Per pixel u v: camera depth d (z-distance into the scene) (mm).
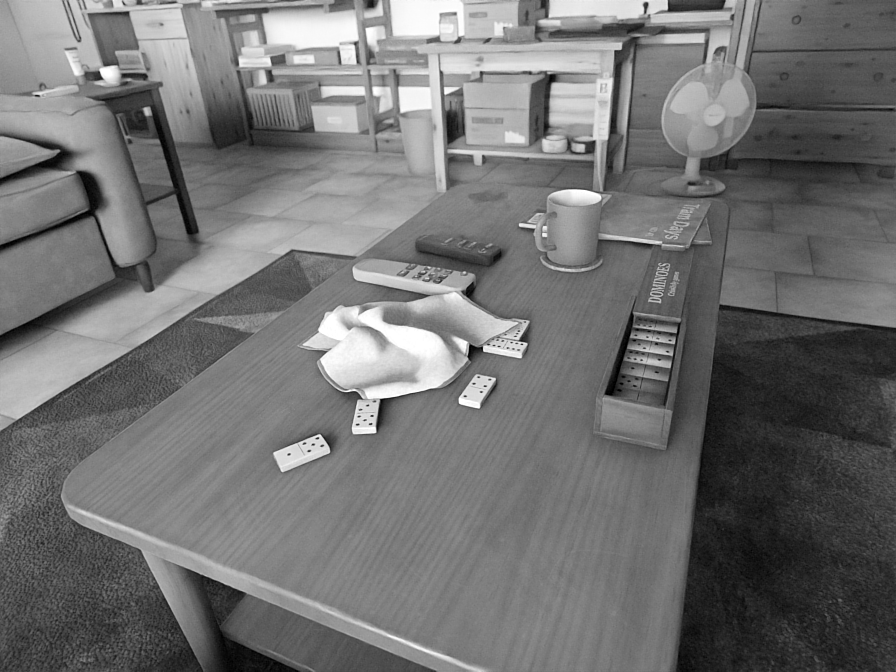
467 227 1070
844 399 1255
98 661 851
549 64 2232
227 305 1804
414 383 641
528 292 837
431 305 799
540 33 2553
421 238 985
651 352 651
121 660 851
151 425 626
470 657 392
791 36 2365
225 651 727
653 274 766
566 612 416
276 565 464
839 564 916
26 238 1536
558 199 908
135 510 523
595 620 409
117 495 540
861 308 1582
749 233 2059
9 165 1421
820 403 1248
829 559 925
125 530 507
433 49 2337
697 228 972
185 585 641
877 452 1117
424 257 965
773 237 2017
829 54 2344
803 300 1636
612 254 932
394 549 470
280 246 2209
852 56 2318
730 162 2673
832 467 1091
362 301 843
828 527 977
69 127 1572
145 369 1518
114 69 2034
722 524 995
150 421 632
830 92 2401
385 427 601
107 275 1742
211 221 2500
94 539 1046
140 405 1385
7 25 4372
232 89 3672
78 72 2140
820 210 2204
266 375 695
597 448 556
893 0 2193
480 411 614
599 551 458
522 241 999
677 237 944
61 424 1339
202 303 1838
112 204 1698
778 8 2339
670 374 641
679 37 2494
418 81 3367
